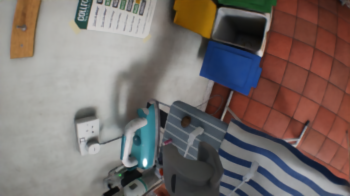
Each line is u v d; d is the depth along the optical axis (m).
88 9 0.312
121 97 0.561
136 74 0.575
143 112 0.477
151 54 0.592
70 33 0.307
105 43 0.412
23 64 0.228
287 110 0.911
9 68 0.195
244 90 0.708
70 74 0.360
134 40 0.495
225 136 0.387
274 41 0.886
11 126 0.235
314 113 0.759
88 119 0.448
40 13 0.210
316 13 0.576
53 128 0.365
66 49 0.319
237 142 0.367
